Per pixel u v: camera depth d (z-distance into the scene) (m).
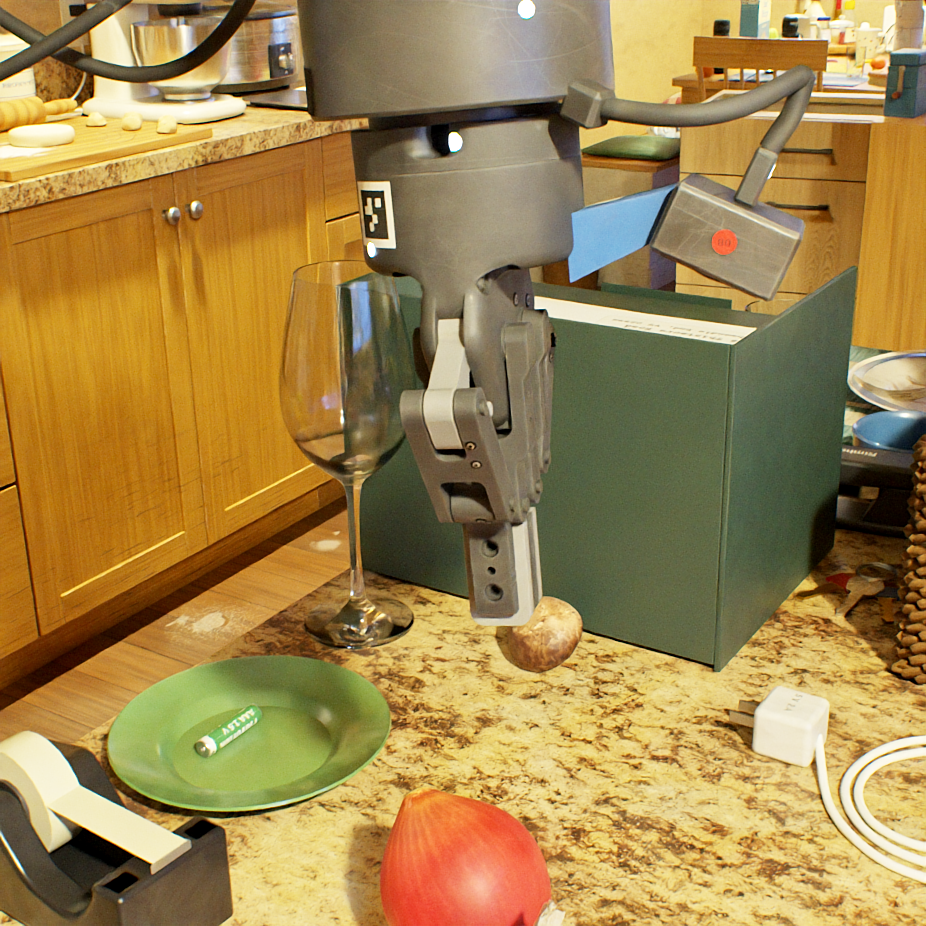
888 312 2.849
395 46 0.419
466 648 0.872
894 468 0.989
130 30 2.964
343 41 0.428
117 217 2.572
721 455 0.790
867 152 3.411
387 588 0.949
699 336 0.906
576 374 0.824
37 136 2.530
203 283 2.785
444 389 0.436
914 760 0.751
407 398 0.435
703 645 0.837
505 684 0.831
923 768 0.744
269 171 2.889
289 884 0.668
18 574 2.520
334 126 2.999
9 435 2.453
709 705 0.805
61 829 0.647
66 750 0.675
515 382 0.469
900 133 2.724
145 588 2.909
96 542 2.678
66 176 2.414
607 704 0.809
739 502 0.812
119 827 0.622
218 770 0.747
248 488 3.030
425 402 0.433
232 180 2.801
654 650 0.865
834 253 3.525
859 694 0.813
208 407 2.864
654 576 0.840
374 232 0.459
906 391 1.247
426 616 0.911
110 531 2.704
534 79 0.423
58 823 0.643
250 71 3.230
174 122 2.659
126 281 2.620
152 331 2.700
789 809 0.714
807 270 3.566
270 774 0.743
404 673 0.845
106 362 2.615
